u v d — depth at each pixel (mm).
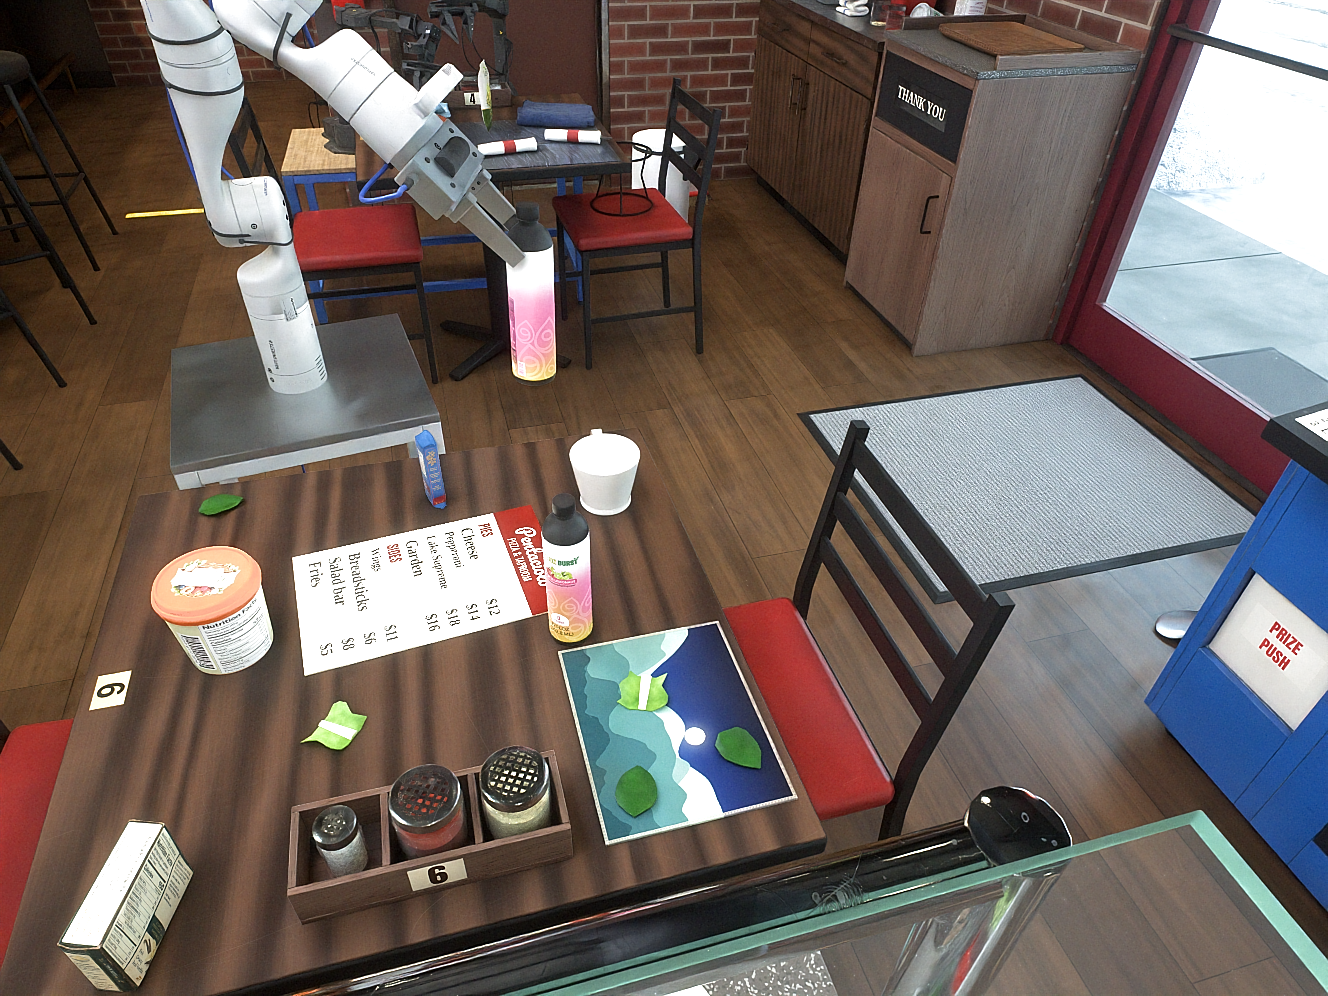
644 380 2974
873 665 2013
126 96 5522
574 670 1018
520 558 1167
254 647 1007
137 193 4221
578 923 192
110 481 2477
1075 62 2599
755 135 4296
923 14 3131
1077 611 2164
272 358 1371
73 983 744
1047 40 2819
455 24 3870
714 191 4427
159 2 1004
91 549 2256
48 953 762
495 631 1067
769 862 861
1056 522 2419
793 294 3521
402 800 780
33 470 2509
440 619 1077
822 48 3500
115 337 3121
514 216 971
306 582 1122
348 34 831
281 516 1226
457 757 927
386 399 1406
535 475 1314
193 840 847
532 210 929
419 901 806
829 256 3825
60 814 865
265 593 1109
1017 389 2969
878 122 3123
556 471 1323
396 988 178
